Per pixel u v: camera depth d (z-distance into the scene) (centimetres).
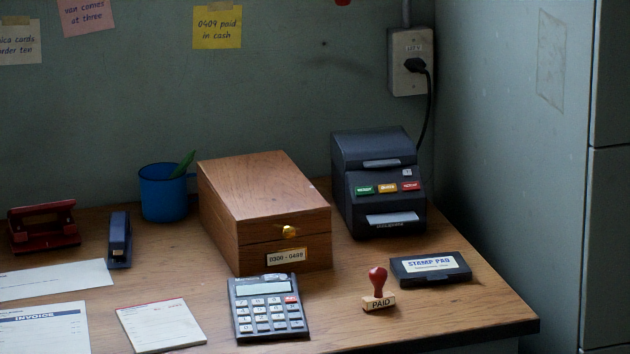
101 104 235.2
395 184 223.5
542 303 214.6
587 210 195.3
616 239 197.3
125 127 237.9
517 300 203.2
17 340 196.1
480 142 231.3
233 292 203.8
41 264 219.1
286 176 222.2
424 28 243.9
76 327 199.2
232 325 198.5
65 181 238.4
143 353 191.1
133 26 231.9
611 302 201.0
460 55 235.1
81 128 235.8
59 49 229.8
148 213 232.9
